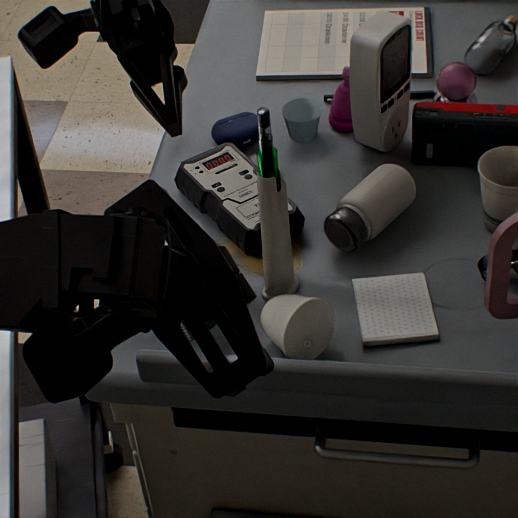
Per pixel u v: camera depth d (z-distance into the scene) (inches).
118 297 24.73
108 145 119.84
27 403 94.53
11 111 60.24
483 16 56.99
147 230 25.00
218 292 28.95
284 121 51.76
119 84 128.06
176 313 28.95
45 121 123.86
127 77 128.98
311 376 39.29
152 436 44.96
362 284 43.25
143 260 24.88
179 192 48.59
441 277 43.67
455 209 46.49
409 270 44.08
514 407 38.85
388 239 45.46
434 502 45.15
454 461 40.16
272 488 46.15
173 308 28.43
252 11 58.96
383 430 41.53
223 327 28.77
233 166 47.59
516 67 53.54
